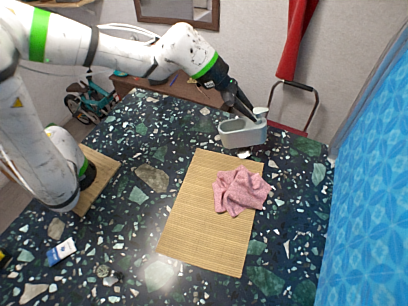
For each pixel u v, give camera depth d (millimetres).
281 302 522
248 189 713
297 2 770
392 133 442
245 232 666
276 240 644
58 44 405
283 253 616
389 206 374
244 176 715
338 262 489
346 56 910
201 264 605
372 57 847
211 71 557
